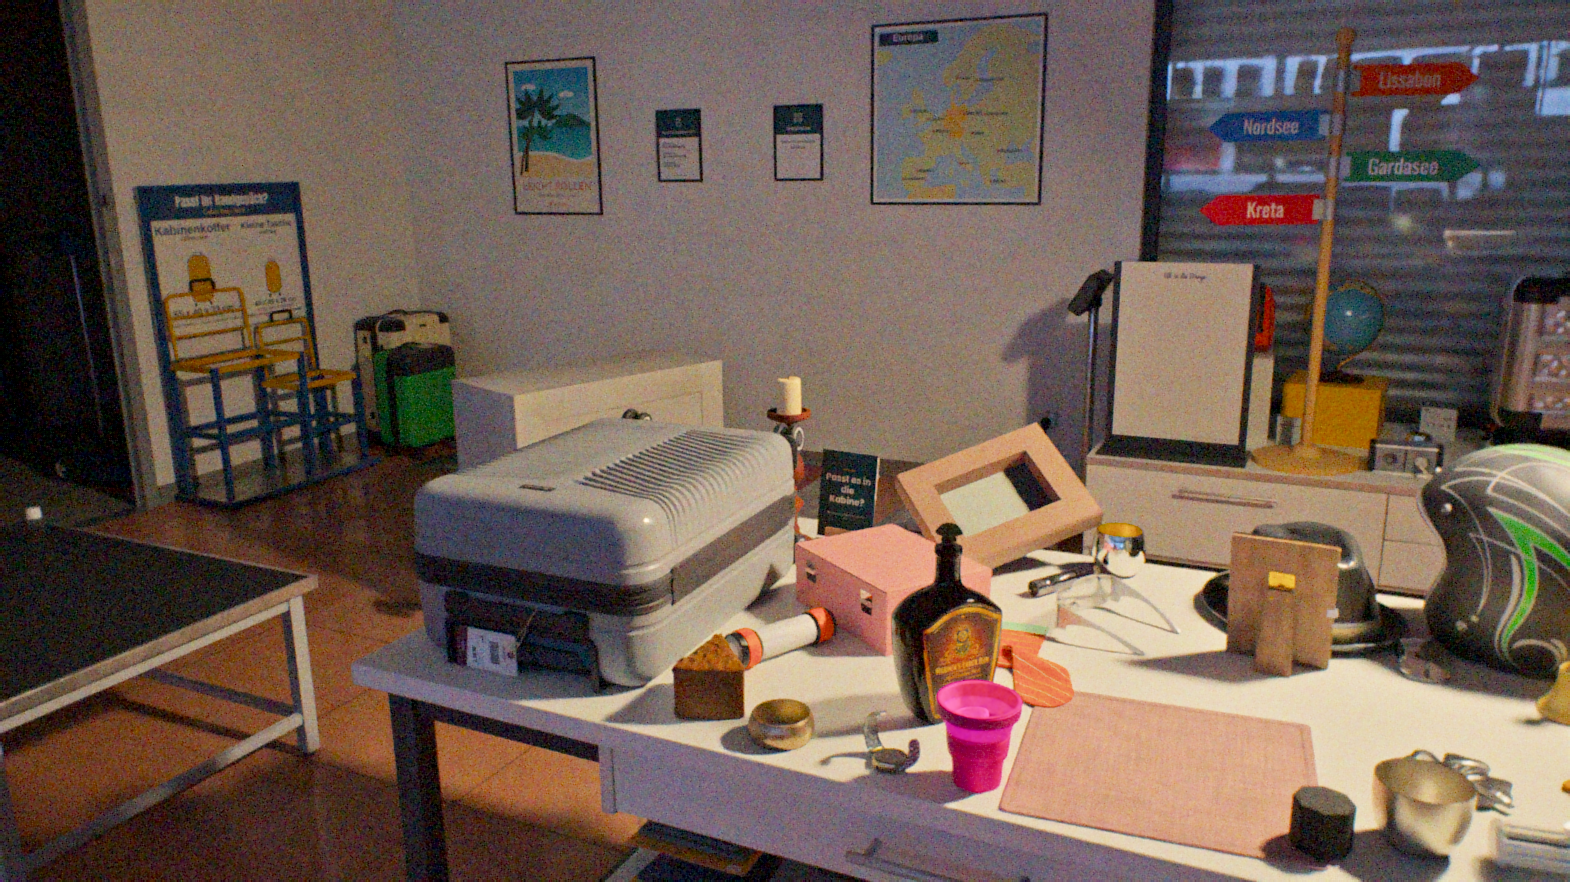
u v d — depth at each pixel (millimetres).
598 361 3655
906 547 1625
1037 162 4515
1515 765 1192
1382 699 1340
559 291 5691
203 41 4842
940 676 1278
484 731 1459
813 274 5056
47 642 2323
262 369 5155
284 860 2341
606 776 1382
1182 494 3716
